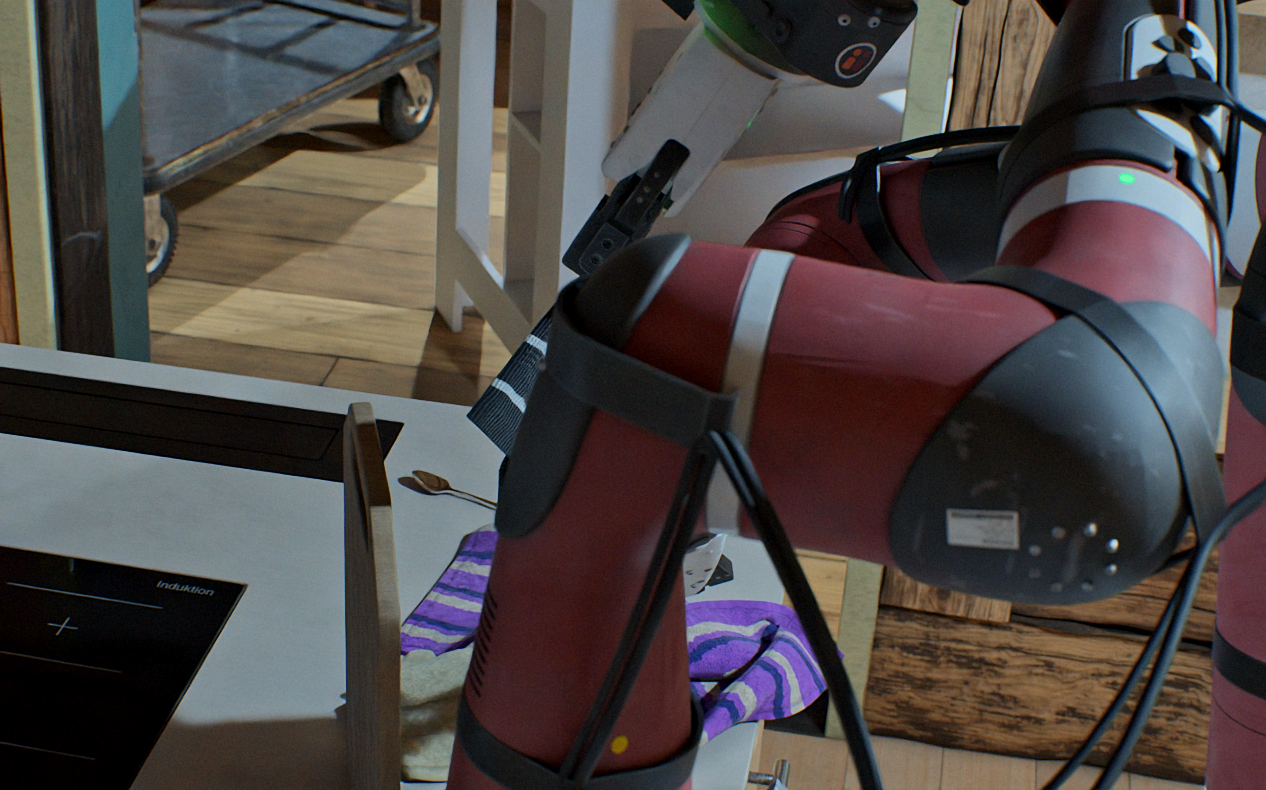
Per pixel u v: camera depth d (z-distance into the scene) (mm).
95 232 3133
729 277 749
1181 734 3019
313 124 5054
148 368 2051
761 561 1818
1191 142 858
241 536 1803
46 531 1791
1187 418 726
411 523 1838
